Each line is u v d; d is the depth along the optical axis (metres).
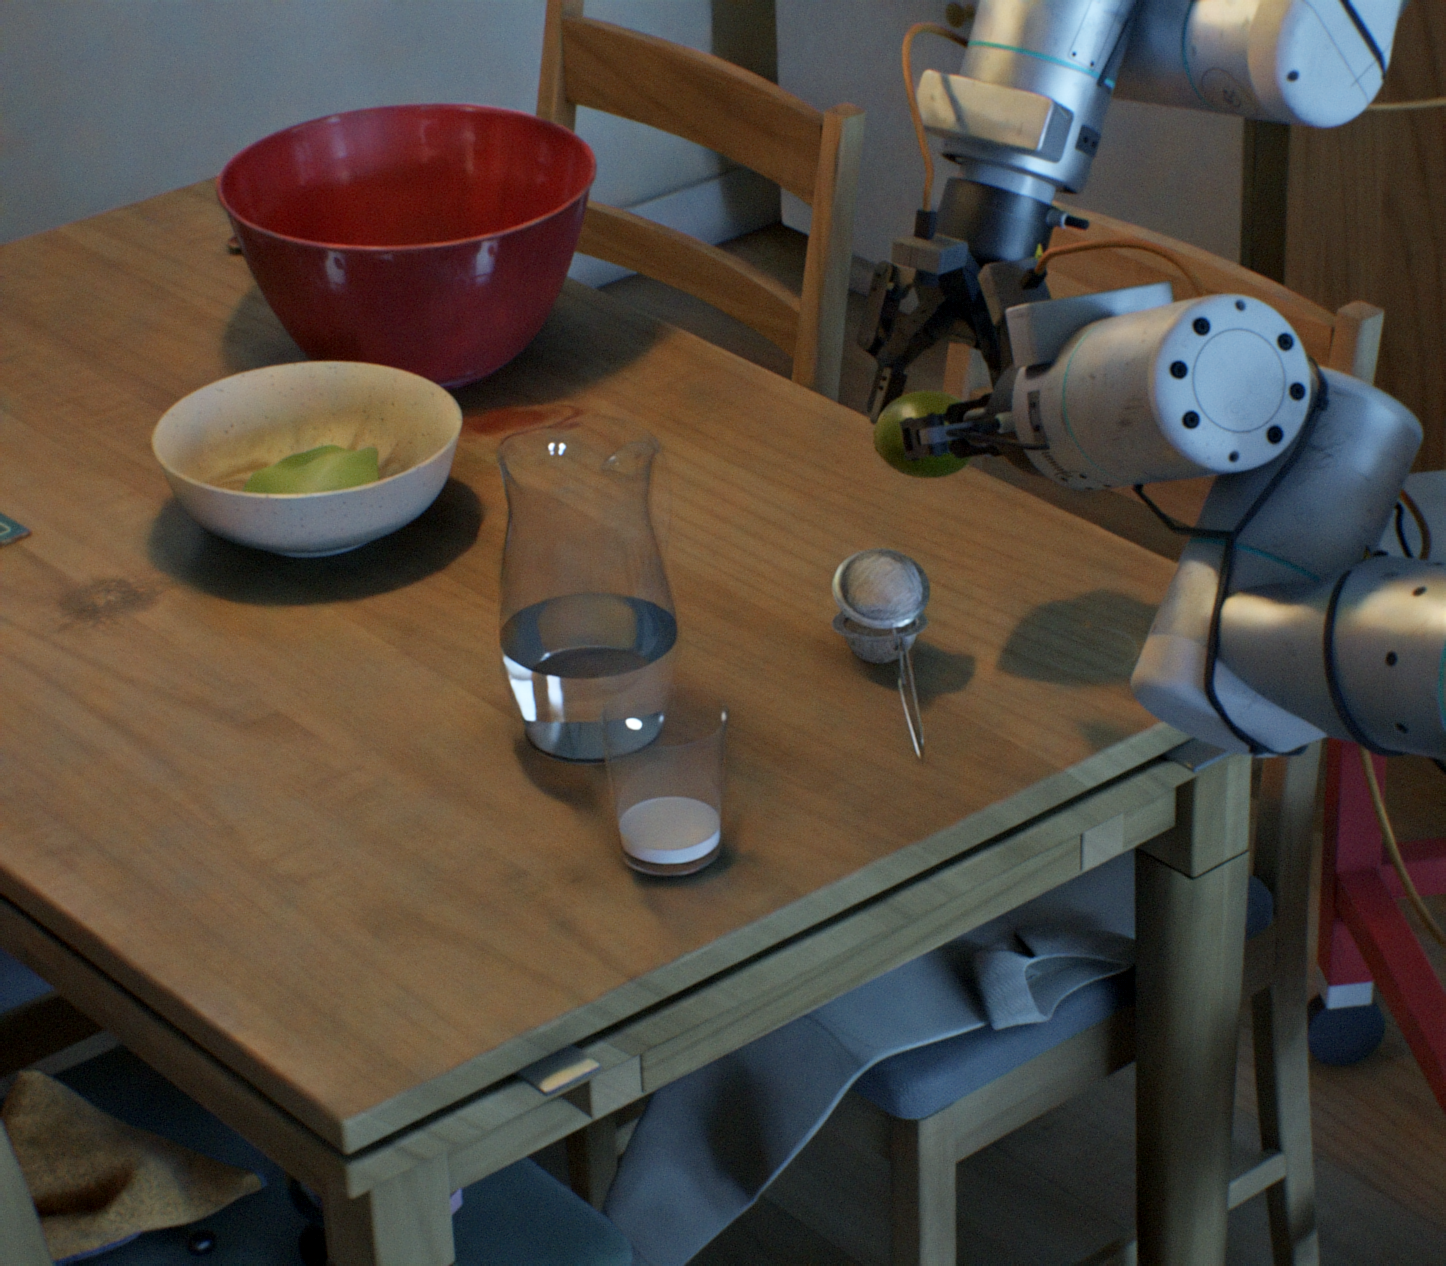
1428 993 3.221
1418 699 2.092
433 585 2.733
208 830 2.463
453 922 2.363
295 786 2.505
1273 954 2.948
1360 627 2.123
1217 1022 2.768
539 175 3.080
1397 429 2.238
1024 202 2.539
